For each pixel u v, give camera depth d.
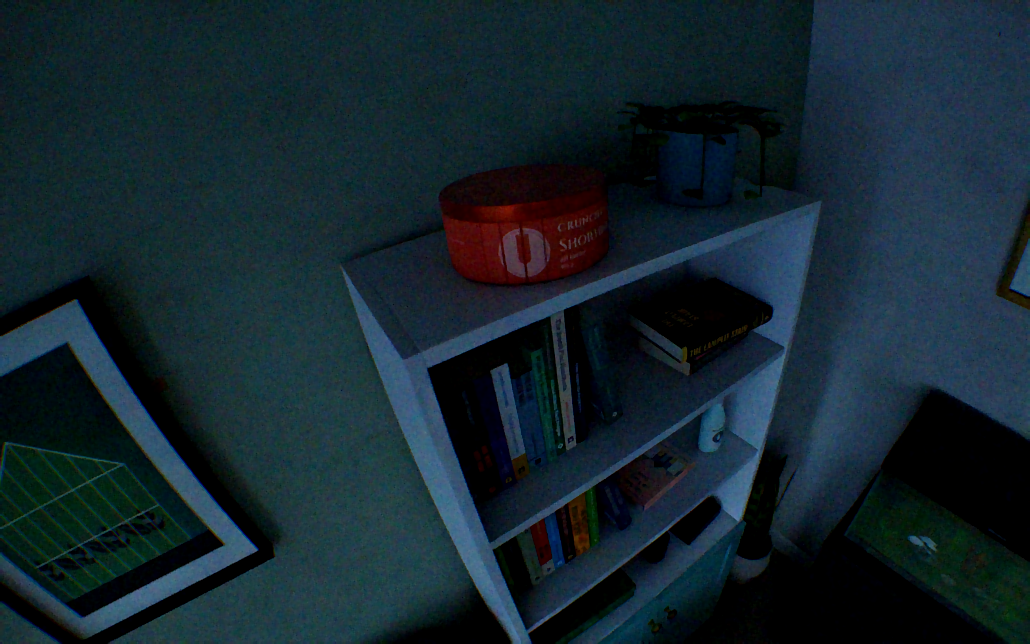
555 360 0.575
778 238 0.787
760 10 0.815
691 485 0.979
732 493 1.203
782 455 1.676
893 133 0.922
